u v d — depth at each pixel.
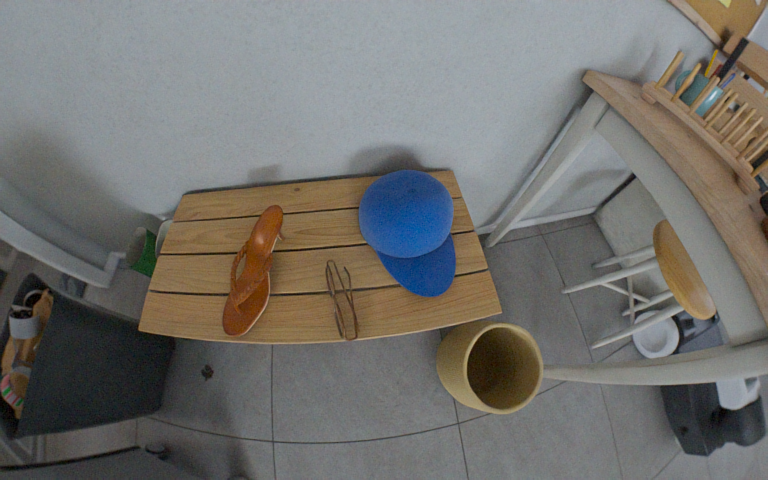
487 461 0.430
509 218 0.716
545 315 0.713
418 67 0.340
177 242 0.389
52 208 0.396
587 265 0.830
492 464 0.422
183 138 0.361
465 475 0.409
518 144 0.518
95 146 0.304
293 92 0.343
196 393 0.495
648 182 0.270
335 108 0.382
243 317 0.309
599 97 0.339
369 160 0.500
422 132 0.454
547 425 0.476
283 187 0.492
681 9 0.203
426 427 0.509
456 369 0.438
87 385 0.224
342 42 0.292
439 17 0.278
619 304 0.707
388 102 0.387
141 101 0.276
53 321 0.192
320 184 0.501
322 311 0.339
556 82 0.378
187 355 0.565
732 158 0.173
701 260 0.176
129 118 0.291
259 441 0.443
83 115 0.245
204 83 0.292
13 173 0.235
